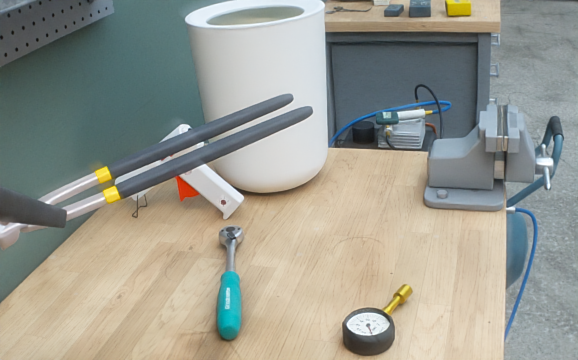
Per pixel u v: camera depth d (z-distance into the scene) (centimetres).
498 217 100.2
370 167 120.5
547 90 399.5
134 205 116.1
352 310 83.6
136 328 84.4
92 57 112.3
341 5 253.7
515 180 103.0
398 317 81.3
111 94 119.1
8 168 93.5
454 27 217.7
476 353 73.8
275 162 108.0
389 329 75.2
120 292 92.1
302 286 89.4
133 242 104.4
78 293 92.8
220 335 81.7
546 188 97.5
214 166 116.9
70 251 103.7
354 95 248.9
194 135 55.2
